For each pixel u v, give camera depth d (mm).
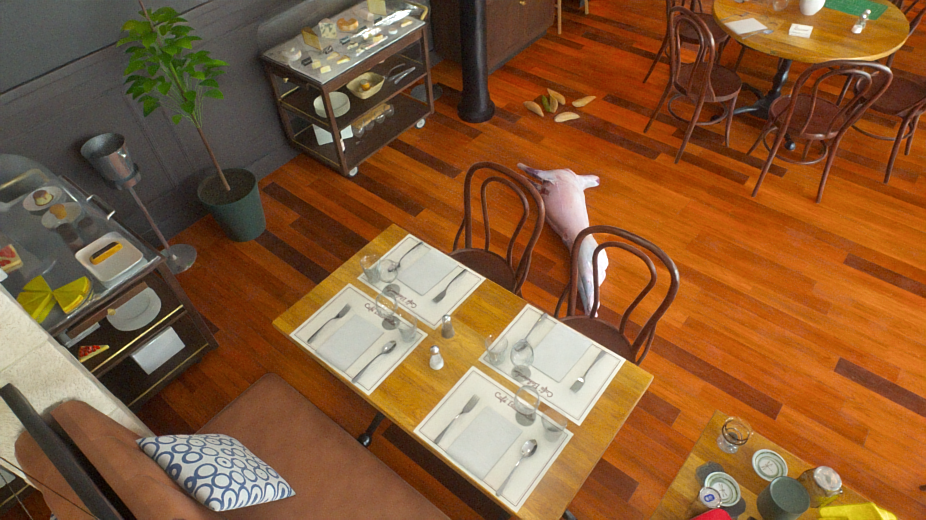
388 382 1935
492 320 2086
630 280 3170
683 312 3016
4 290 1571
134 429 1973
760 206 3510
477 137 4074
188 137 3325
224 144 3533
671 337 2917
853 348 2835
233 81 3387
